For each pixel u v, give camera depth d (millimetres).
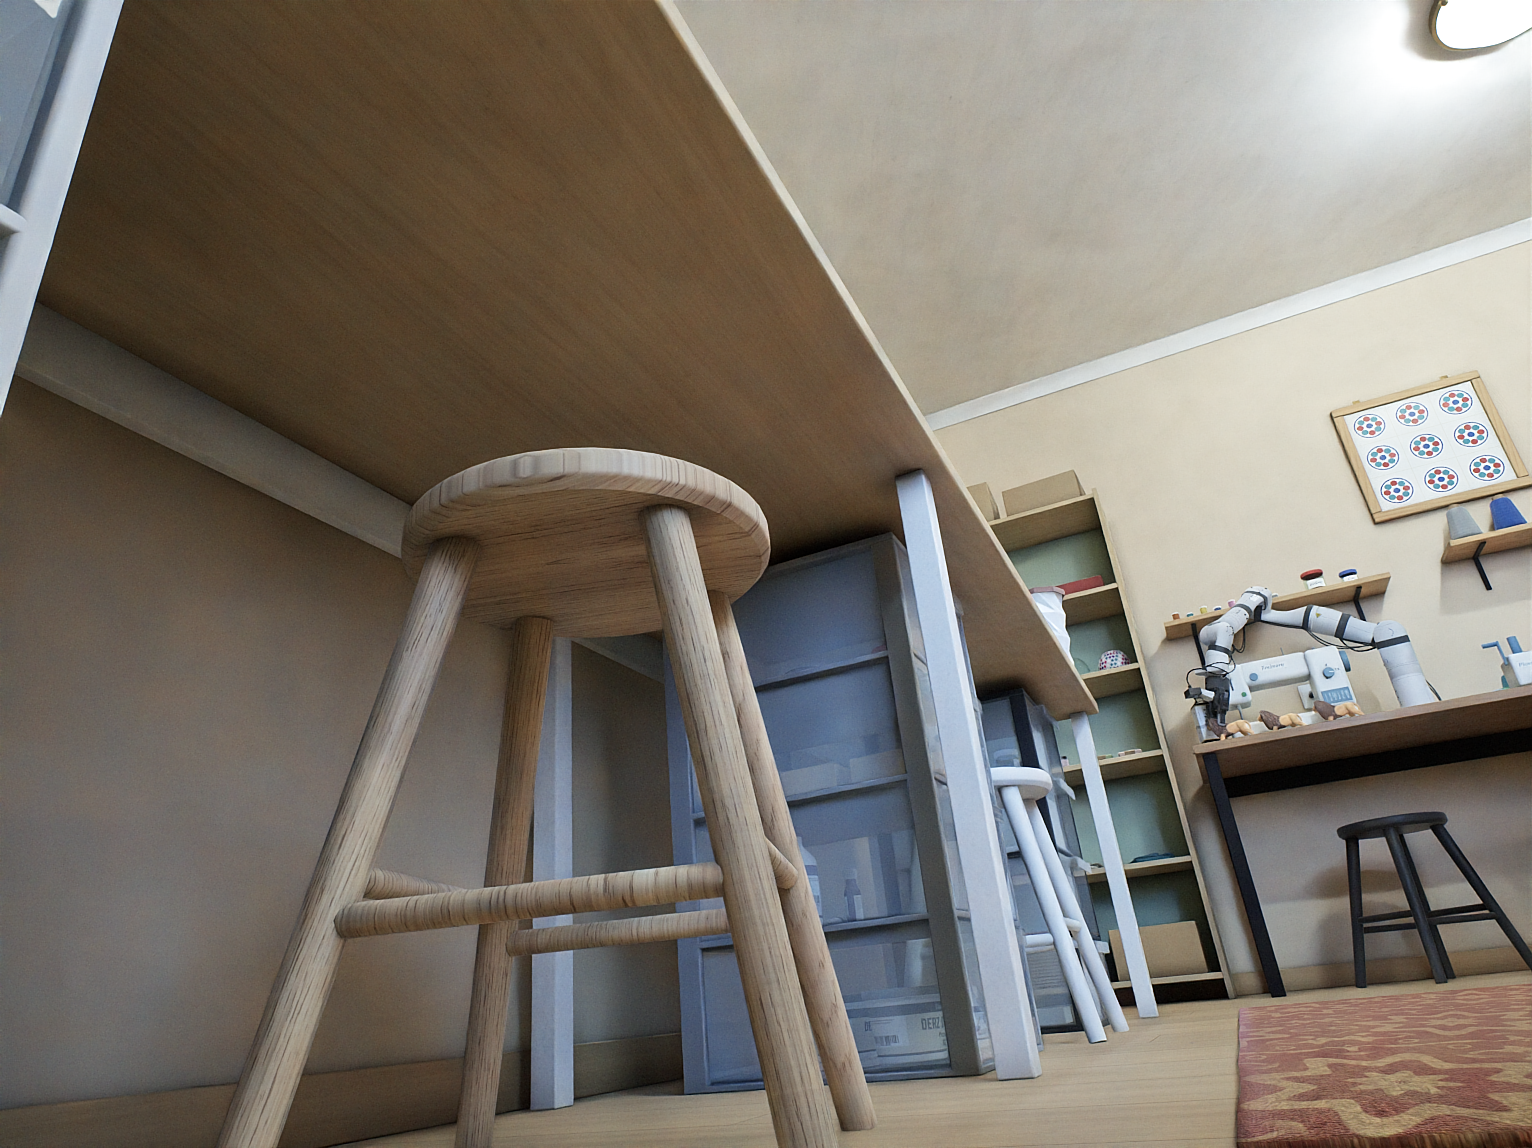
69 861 848
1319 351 3914
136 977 874
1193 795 3547
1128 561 3954
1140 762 3421
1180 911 3411
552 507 670
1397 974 3097
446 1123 1132
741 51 2756
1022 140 3134
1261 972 3256
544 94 726
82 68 361
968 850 1086
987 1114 730
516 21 672
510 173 789
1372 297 3898
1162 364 4190
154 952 894
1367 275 3894
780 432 1177
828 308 976
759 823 549
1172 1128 577
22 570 875
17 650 854
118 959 864
